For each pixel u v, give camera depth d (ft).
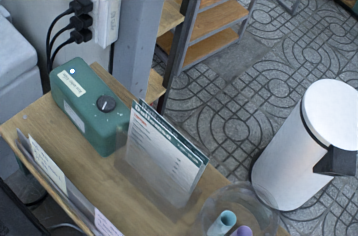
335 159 4.114
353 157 4.154
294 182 4.997
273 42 7.734
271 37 7.805
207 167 1.928
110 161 1.848
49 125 1.886
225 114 6.538
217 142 6.214
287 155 4.831
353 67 7.849
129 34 2.394
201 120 6.384
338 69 7.708
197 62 6.926
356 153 4.178
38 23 3.271
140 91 2.944
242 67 7.190
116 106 1.749
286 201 5.434
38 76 3.264
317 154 4.406
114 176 1.810
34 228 1.690
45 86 4.046
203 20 6.456
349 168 4.106
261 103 6.812
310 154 4.480
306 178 4.826
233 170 5.993
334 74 7.600
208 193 1.853
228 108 6.617
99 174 1.801
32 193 2.186
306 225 5.692
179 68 6.625
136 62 2.573
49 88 3.988
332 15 8.707
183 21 3.861
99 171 1.809
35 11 3.179
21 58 2.949
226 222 1.662
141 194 1.788
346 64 7.850
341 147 4.159
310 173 4.715
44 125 1.881
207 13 6.573
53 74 1.783
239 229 1.586
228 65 7.149
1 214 1.658
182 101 6.518
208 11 6.606
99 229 1.580
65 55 3.234
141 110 1.458
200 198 1.832
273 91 7.018
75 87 1.761
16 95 3.179
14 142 1.797
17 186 2.188
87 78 1.802
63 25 2.950
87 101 1.735
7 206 1.704
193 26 5.870
